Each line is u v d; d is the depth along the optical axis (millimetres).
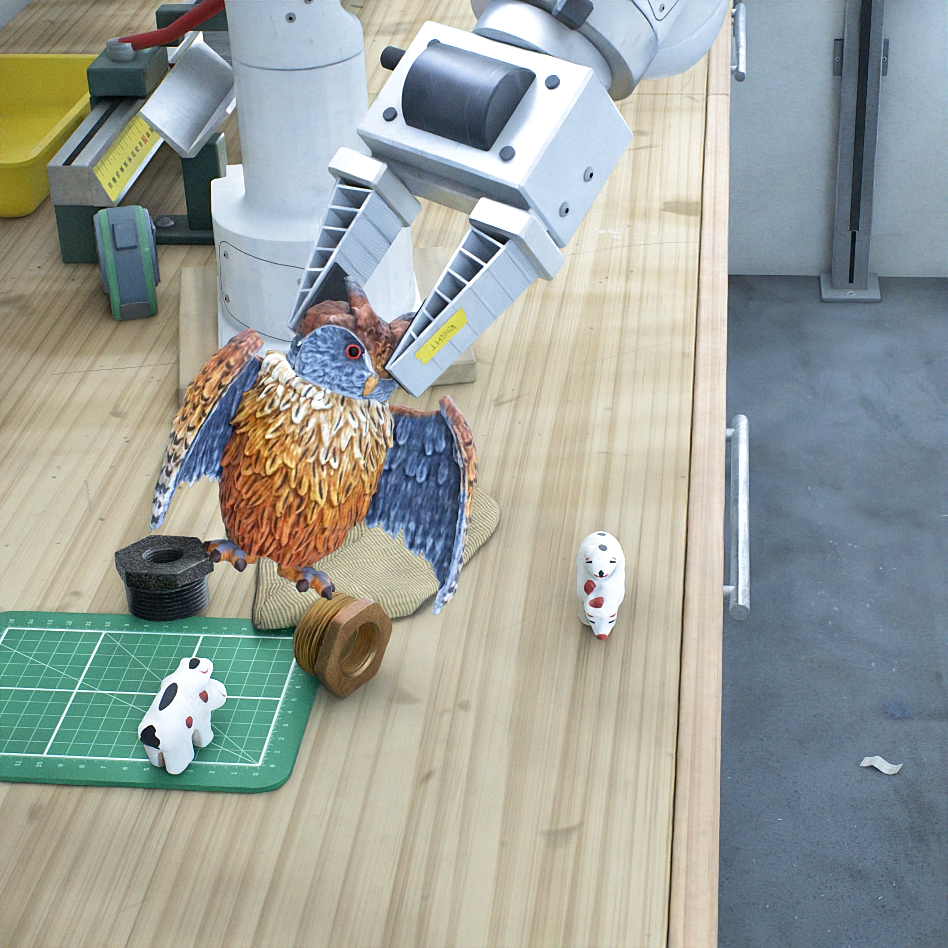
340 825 856
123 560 993
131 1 1970
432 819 857
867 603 2599
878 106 3263
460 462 775
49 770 892
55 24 1912
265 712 924
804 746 2342
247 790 876
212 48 1490
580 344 1256
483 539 1050
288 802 871
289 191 1195
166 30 1449
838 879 2138
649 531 1057
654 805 859
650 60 801
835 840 2193
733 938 2066
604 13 771
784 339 3287
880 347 3248
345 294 797
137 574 980
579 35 777
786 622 2567
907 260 3470
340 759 896
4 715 929
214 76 1472
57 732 916
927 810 2231
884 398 3093
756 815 2236
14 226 1466
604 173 789
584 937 790
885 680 2449
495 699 931
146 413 1197
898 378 3150
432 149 775
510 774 882
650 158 1535
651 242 1393
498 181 756
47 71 1661
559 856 833
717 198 1459
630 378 1212
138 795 879
